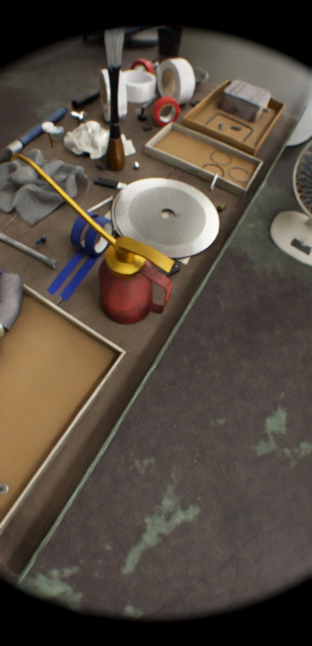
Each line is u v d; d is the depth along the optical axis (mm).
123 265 301
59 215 474
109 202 495
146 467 819
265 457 857
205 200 507
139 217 470
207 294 1070
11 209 454
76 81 1634
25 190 459
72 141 521
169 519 766
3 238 434
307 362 997
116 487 789
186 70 553
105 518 753
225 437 872
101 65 1763
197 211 492
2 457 319
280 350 1006
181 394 913
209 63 1169
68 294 417
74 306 410
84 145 549
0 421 335
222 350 986
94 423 350
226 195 530
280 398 937
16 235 451
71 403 353
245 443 870
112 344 362
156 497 788
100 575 687
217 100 673
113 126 443
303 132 1434
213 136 573
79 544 717
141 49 1956
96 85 1622
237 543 751
